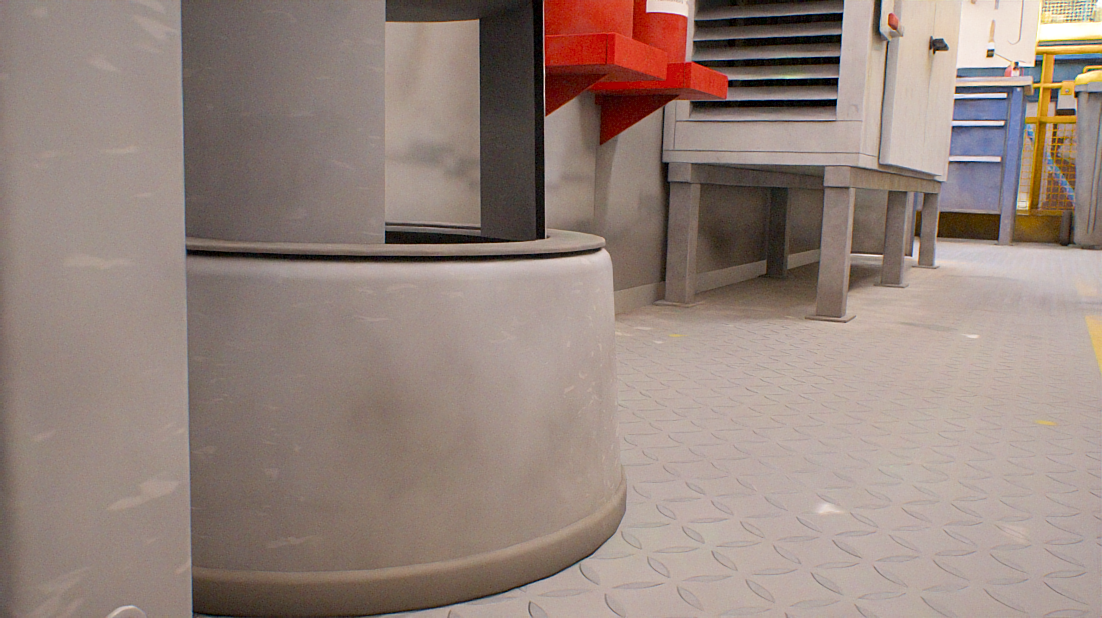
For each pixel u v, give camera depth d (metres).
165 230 0.239
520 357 0.572
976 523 0.718
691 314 1.855
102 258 0.224
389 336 0.528
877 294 2.343
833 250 1.824
